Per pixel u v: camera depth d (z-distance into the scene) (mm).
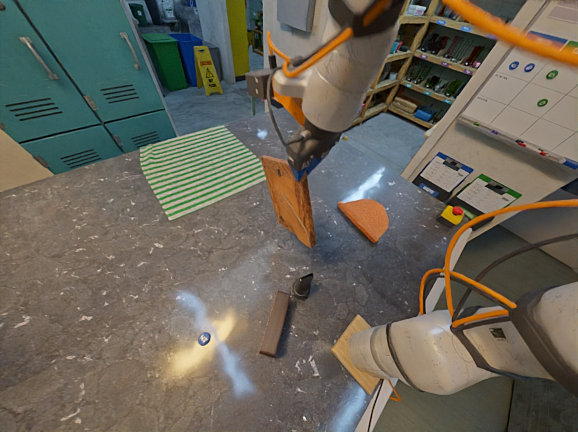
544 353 154
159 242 634
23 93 698
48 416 381
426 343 251
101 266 566
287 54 1639
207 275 589
